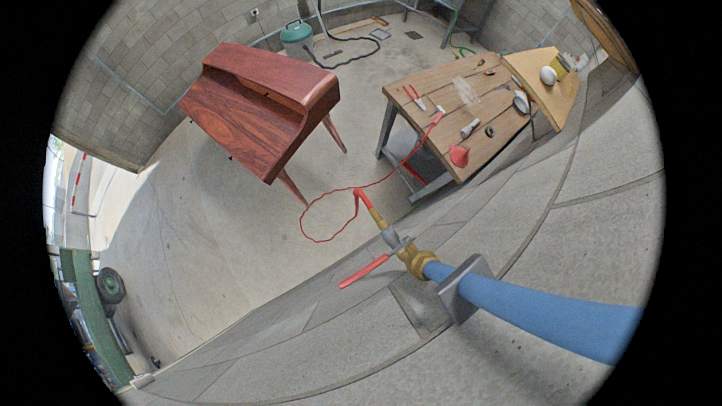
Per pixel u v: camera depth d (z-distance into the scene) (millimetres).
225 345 445
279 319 518
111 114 697
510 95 862
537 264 102
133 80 735
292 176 1608
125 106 843
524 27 1131
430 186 1105
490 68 905
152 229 1503
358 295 361
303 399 106
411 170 1358
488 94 851
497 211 267
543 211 150
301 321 385
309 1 1424
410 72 1839
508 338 69
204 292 1395
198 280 1416
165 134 1684
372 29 2020
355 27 1982
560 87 297
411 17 2131
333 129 1203
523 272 110
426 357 104
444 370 81
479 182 592
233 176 1614
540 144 349
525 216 179
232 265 1459
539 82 288
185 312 1330
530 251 123
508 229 191
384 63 1863
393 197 1571
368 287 375
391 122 1113
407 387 83
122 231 1477
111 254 1376
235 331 659
